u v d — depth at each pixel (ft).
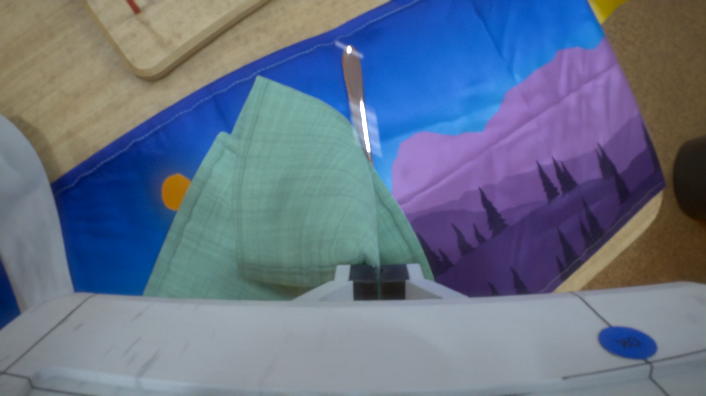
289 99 0.796
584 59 0.988
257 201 0.747
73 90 0.750
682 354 0.228
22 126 0.728
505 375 0.235
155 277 0.790
